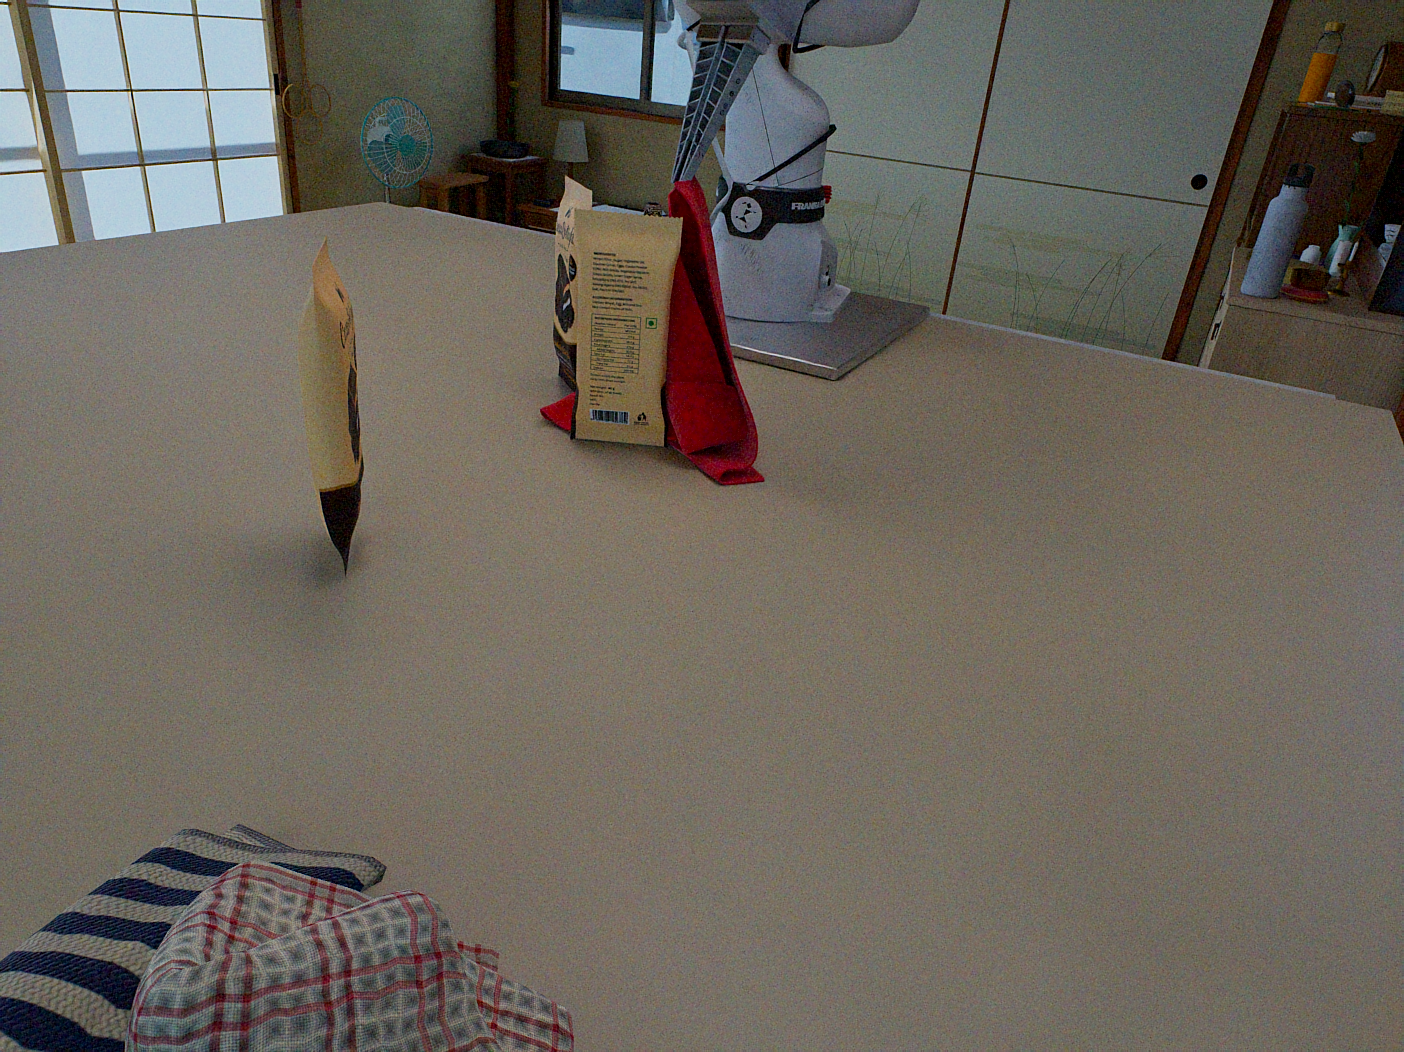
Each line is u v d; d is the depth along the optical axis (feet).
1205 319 12.206
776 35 2.250
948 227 13.429
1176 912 1.276
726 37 2.246
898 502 2.346
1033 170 12.564
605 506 2.190
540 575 1.898
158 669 1.540
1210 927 1.258
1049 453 2.726
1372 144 8.246
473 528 2.045
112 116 10.445
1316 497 2.607
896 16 3.162
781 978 1.134
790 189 3.379
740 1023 1.079
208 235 4.176
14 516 1.925
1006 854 1.342
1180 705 1.694
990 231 13.084
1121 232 12.357
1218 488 2.603
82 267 3.561
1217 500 2.529
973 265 13.351
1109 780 1.500
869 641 1.790
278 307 3.329
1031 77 12.181
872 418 2.856
